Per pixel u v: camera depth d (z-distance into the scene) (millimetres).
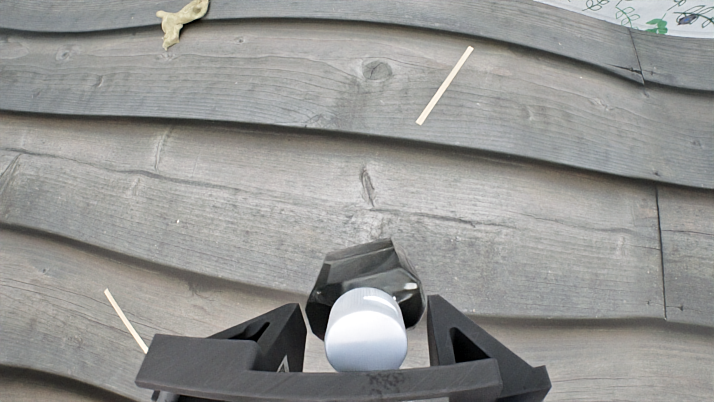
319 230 332
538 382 87
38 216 346
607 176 338
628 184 334
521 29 401
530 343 291
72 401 281
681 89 373
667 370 271
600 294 300
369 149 355
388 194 340
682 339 279
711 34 393
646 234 315
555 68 382
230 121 371
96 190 353
